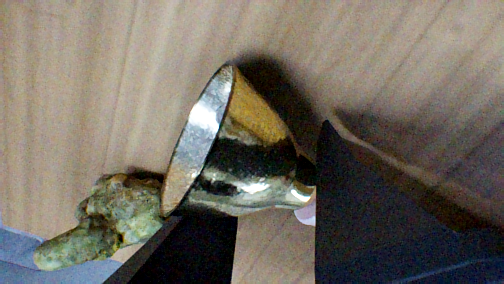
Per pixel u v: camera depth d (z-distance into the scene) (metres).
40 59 0.149
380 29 0.126
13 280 1.385
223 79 0.140
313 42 0.131
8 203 0.209
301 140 0.158
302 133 0.156
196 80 0.146
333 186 0.093
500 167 0.154
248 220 0.193
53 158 0.182
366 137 0.153
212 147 0.106
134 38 0.138
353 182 0.090
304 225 0.190
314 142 0.158
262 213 0.189
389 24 0.124
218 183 0.112
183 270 0.126
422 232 0.064
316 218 0.085
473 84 0.134
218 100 0.146
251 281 0.227
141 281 0.113
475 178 0.159
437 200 0.169
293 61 0.136
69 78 0.153
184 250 0.128
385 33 0.126
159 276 0.118
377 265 0.064
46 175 0.190
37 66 0.151
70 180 0.191
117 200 0.168
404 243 0.064
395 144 0.153
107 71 0.148
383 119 0.147
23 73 0.154
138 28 0.136
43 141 0.176
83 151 0.177
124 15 0.133
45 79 0.154
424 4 0.119
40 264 0.156
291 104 0.148
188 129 0.151
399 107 0.143
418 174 0.161
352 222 0.076
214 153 0.107
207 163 0.107
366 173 0.090
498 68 0.129
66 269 1.466
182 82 0.147
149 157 0.174
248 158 0.113
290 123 0.153
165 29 0.135
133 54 0.142
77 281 1.453
